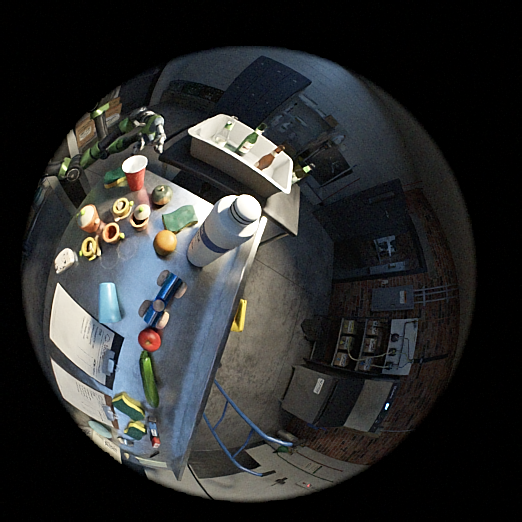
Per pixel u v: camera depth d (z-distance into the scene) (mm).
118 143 249
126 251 299
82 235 203
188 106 1257
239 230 196
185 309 382
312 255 2400
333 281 2722
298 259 2140
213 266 448
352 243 2859
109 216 263
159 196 322
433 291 784
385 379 813
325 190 2799
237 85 728
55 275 122
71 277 174
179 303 375
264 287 1699
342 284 2517
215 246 233
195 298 404
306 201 2624
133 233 313
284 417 1657
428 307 816
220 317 381
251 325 1537
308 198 2663
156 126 193
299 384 1473
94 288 229
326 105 874
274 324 1722
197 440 833
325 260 2685
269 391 1555
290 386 1553
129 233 306
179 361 343
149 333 276
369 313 1799
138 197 319
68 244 164
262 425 1392
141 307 276
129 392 218
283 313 1829
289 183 559
